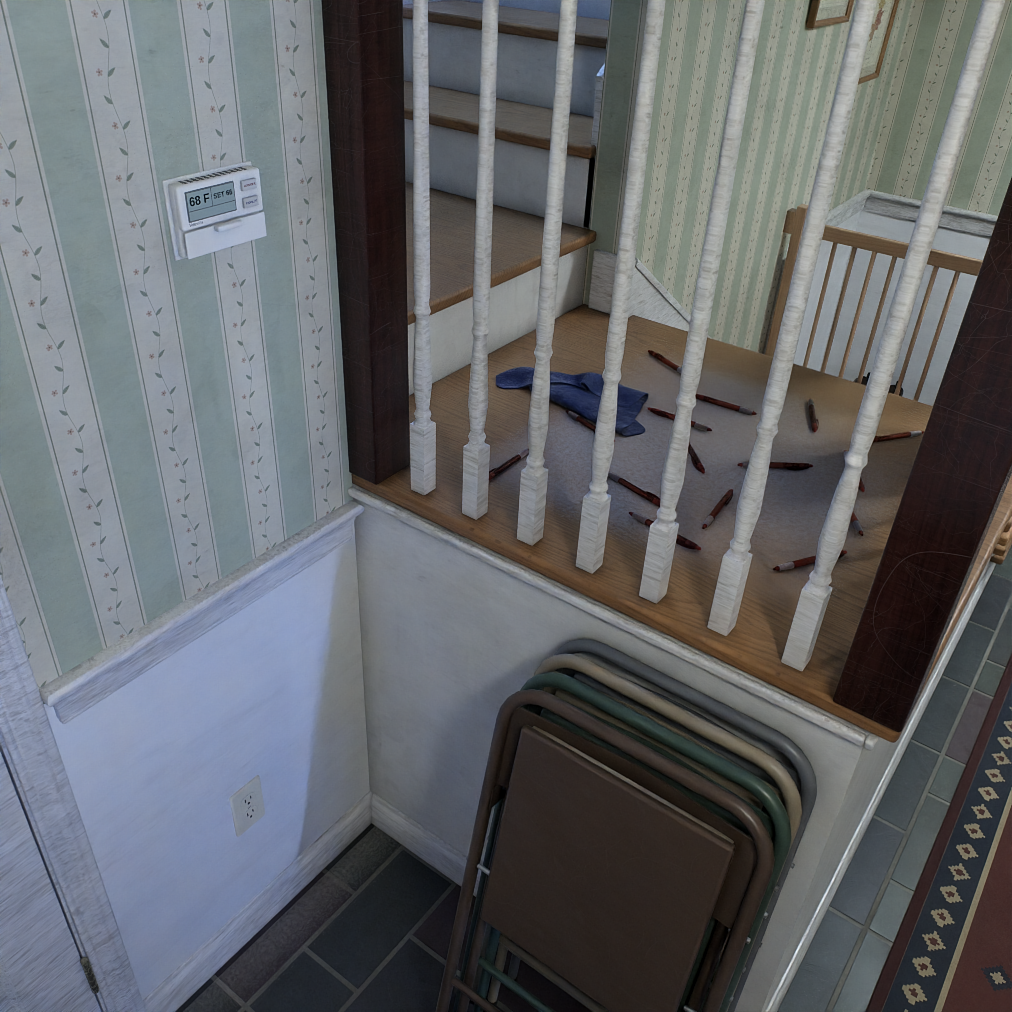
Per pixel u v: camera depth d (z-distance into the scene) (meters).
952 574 1.042
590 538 1.393
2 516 1.118
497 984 1.763
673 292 2.474
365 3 1.198
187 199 1.136
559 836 1.366
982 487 0.979
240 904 1.855
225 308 1.276
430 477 1.577
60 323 1.087
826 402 1.940
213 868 1.735
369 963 1.877
